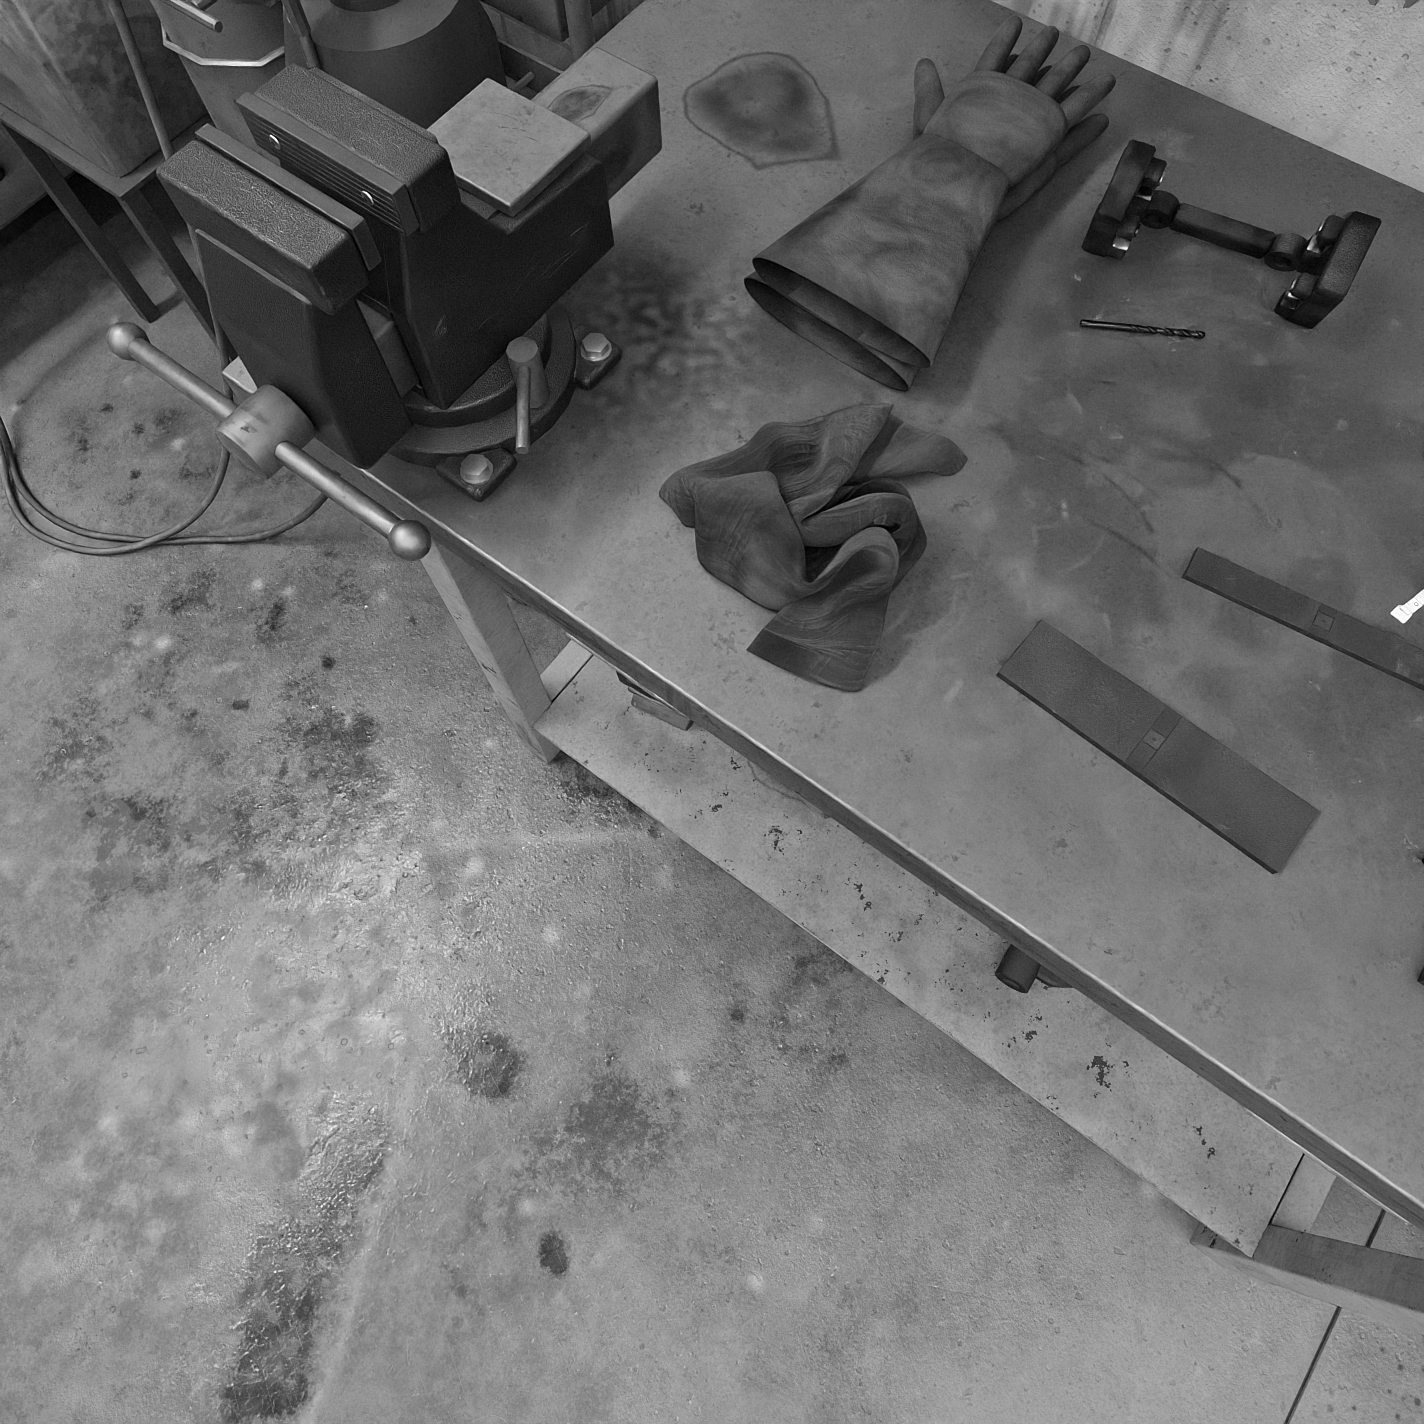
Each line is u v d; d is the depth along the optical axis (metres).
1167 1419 1.238
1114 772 0.614
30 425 1.838
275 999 1.447
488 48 1.006
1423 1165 0.530
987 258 0.770
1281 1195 1.180
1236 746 0.619
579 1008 1.435
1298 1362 1.258
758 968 1.451
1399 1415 1.235
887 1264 1.307
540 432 0.711
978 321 0.747
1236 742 0.620
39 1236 1.338
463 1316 1.294
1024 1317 1.282
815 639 0.618
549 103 0.677
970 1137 1.361
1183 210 0.752
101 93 1.352
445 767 1.575
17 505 1.763
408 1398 1.262
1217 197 0.788
